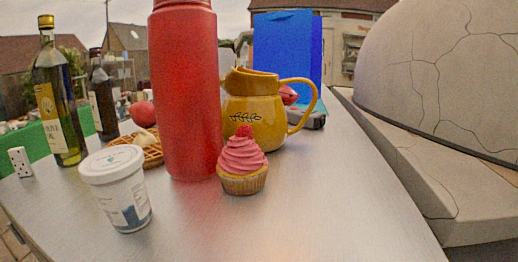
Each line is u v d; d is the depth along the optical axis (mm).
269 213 202
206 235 171
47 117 234
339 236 166
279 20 676
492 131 253
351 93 1039
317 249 155
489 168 243
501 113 232
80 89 3092
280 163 305
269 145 324
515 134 213
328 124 490
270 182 257
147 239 159
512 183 187
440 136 361
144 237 160
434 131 374
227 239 168
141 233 164
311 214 198
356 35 3639
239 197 228
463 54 284
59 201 186
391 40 479
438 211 196
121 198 147
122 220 154
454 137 329
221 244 162
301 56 674
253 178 220
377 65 544
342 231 172
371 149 345
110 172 132
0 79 2683
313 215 196
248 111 311
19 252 792
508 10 193
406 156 315
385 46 506
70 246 130
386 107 519
